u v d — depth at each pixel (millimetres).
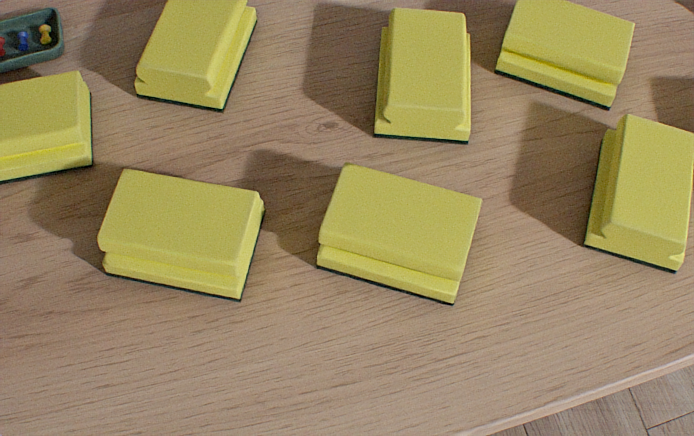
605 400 1262
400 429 500
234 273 514
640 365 520
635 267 554
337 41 649
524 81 628
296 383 514
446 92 574
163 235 517
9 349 521
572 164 595
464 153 598
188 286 535
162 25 603
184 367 518
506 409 506
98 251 557
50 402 505
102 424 499
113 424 499
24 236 562
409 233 519
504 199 580
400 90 574
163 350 523
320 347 526
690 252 560
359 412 505
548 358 522
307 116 613
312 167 591
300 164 593
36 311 535
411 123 585
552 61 605
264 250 559
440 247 515
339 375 517
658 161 548
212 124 609
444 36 599
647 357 522
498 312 538
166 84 597
